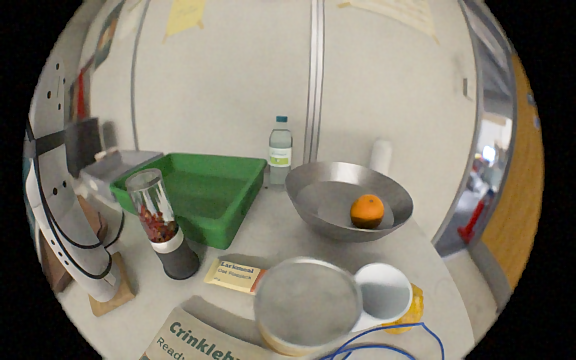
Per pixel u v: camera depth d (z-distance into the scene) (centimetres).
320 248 26.3
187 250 18.0
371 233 19.4
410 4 23.9
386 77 40.9
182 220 21.5
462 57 26.0
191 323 10.3
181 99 51.8
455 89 34.4
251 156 57.6
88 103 56.3
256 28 39.7
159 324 9.2
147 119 56.6
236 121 53.3
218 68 46.4
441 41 27.5
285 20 37.8
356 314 7.3
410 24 29.0
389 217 29.4
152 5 31.0
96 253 8.4
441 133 43.5
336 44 39.4
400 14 28.2
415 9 24.4
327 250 25.8
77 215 6.8
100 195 30.1
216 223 20.9
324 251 25.6
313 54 41.6
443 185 51.3
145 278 14.9
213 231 22.5
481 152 261.2
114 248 16.9
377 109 45.7
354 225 30.0
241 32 40.6
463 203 150.0
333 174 44.8
